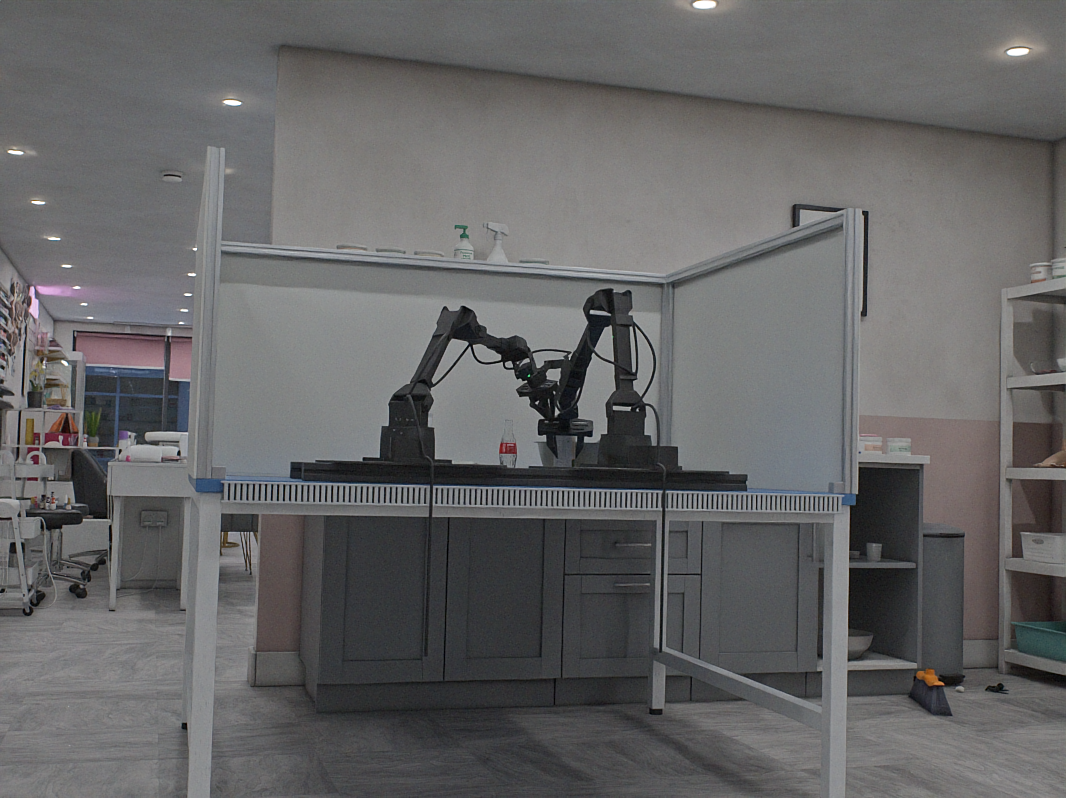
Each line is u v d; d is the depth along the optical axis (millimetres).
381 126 4620
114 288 11335
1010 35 4211
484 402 4025
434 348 2900
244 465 3802
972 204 5379
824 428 3189
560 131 4829
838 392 3129
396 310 3957
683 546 4308
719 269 3851
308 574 4277
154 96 5216
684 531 4312
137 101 5297
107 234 8543
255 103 5280
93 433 9837
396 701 4045
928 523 4954
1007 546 5159
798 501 2951
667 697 4326
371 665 3962
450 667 4037
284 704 4086
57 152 6238
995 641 5296
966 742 3790
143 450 6563
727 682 3548
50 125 5724
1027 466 5402
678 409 4117
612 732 3799
